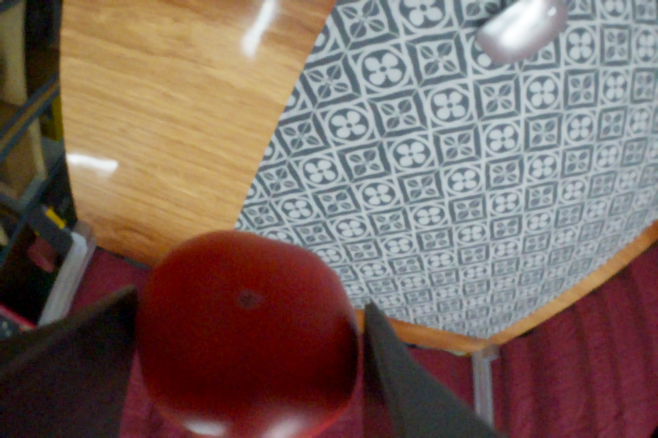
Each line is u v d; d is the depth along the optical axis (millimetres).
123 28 316
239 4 302
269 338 65
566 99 330
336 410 71
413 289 659
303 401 64
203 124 419
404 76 349
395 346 64
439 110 375
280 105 392
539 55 300
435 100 366
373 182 467
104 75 363
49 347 52
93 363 67
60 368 55
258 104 393
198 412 61
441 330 800
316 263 83
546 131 369
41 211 1470
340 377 70
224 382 61
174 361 63
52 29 834
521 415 696
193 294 69
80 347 63
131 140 444
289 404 63
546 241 523
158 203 540
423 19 298
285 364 64
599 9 234
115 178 504
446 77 343
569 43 278
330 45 332
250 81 371
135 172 491
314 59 345
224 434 62
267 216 537
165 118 414
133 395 542
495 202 470
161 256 661
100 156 470
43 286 2455
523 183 437
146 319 72
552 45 286
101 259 668
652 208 428
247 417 61
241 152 449
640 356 453
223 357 62
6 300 1953
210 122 416
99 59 345
